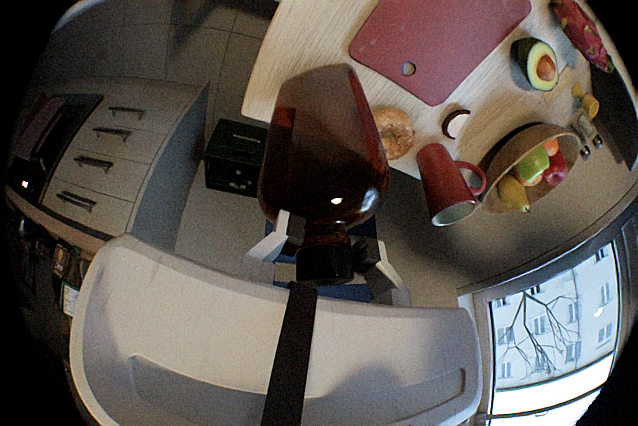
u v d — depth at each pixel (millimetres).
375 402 50
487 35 127
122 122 464
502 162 247
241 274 71
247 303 58
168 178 649
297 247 103
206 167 959
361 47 168
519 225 394
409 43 160
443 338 79
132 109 505
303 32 157
